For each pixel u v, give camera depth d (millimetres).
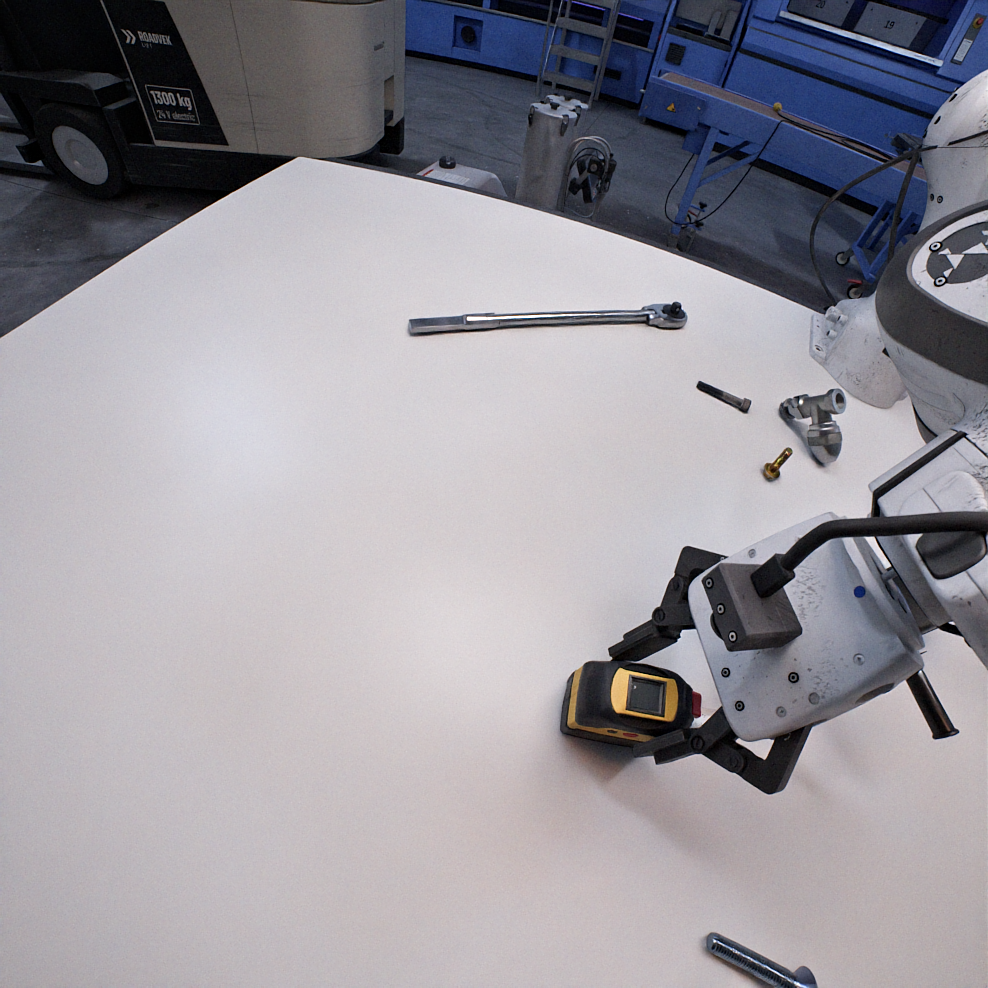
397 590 374
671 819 299
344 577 373
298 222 683
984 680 393
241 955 223
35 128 1801
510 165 2881
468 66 4809
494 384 524
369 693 325
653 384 567
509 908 257
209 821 259
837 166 1759
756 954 245
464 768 305
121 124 1772
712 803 308
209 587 349
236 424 443
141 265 576
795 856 289
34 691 281
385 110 2177
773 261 2685
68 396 432
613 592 400
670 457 500
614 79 4473
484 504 432
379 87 1903
